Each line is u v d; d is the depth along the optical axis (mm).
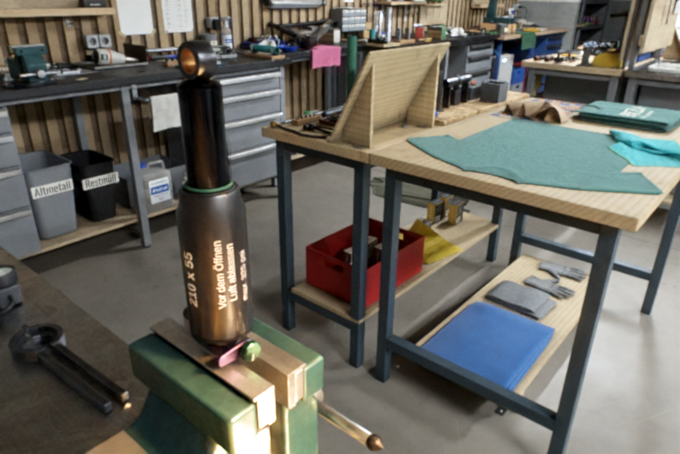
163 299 2438
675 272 2737
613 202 1257
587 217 1242
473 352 1888
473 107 2169
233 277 357
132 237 3035
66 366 630
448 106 2142
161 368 382
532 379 1808
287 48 3531
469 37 4888
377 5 4777
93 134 3149
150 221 3245
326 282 2071
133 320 2282
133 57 2872
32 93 2219
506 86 2269
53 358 623
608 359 2081
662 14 3118
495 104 2232
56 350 642
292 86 4263
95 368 609
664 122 1871
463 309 2175
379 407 1826
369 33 4199
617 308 2418
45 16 2766
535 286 2330
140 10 3139
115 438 387
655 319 2340
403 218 3337
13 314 728
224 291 357
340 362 2043
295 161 4407
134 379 611
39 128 2912
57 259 2780
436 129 1893
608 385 1943
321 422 1759
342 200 3608
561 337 2007
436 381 1951
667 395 1899
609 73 3152
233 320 370
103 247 2915
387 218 1682
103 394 588
